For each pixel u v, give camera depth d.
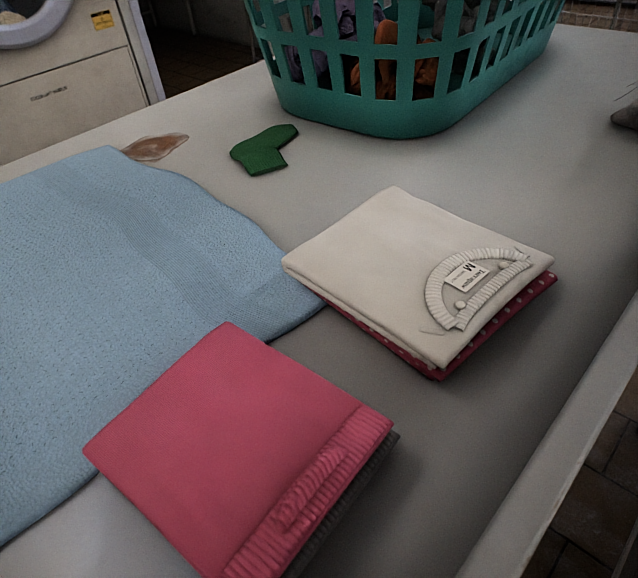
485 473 0.288
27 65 2.206
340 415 0.287
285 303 0.401
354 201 0.519
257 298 0.410
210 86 0.820
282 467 0.264
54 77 2.305
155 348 0.378
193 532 0.243
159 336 0.388
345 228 0.417
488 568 0.189
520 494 0.209
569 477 0.213
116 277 0.448
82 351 0.382
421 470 0.292
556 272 0.411
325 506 0.245
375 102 0.581
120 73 2.524
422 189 0.525
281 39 0.601
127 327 0.398
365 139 0.625
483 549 0.194
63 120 2.417
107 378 0.360
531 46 0.723
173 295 0.423
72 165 0.625
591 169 0.527
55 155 0.667
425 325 0.327
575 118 0.621
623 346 0.262
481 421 0.313
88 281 0.447
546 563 1.044
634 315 0.278
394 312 0.340
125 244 0.487
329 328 0.385
